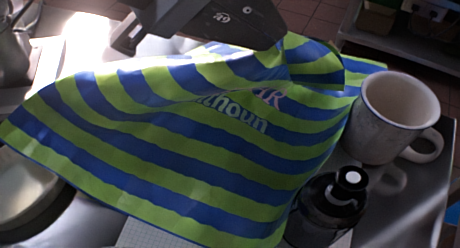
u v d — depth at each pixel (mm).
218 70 314
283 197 381
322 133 427
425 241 366
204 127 417
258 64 306
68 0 2098
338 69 368
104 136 405
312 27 2020
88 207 372
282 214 328
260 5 269
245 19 275
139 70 336
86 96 352
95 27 559
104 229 359
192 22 271
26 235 344
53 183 355
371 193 403
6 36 399
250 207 378
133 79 334
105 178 388
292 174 402
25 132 367
